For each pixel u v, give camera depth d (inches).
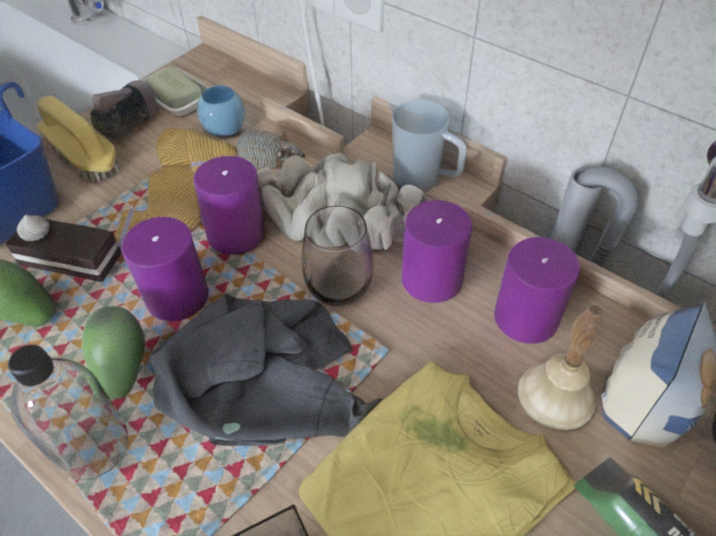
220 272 32.09
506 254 32.87
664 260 32.33
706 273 31.21
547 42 29.07
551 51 29.22
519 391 27.62
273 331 28.32
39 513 60.76
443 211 29.26
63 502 24.96
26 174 32.36
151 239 28.11
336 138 37.15
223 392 26.54
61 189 36.39
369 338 29.48
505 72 31.51
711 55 24.94
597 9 26.69
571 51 28.59
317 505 23.76
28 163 32.09
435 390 26.87
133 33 50.00
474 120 34.67
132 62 47.40
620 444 26.22
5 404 27.53
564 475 24.58
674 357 22.98
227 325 28.27
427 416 26.28
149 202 34.87
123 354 26.39
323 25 37.60
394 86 36.95
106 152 36.18
